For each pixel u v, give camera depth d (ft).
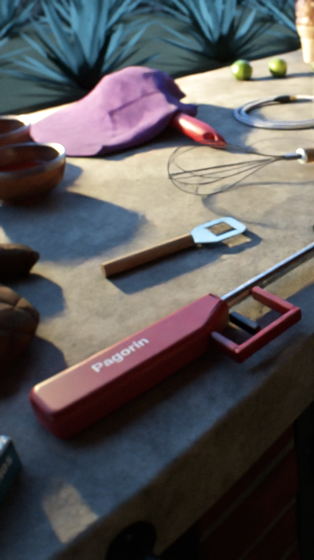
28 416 1.036
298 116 2.934
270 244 1.648
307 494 1.681
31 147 2.078
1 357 1.097
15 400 1.073
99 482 0.903
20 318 1.189
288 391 1.213
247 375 1.144
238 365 1.171
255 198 1.958
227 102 3.217
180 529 0.994
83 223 1.794
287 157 2.162
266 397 1.142
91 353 1.212
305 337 1.254
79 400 0.989
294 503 1.619
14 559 0.744
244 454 1.120
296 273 1.498
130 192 2.021
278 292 1.416
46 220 1.817
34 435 0.992
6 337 1.125
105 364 1.073
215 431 1.024
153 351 1.109
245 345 1.151
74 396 0.994
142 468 0.934
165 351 1.114
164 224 1.780
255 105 3.101
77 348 1.227
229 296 1.312
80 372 1.053
